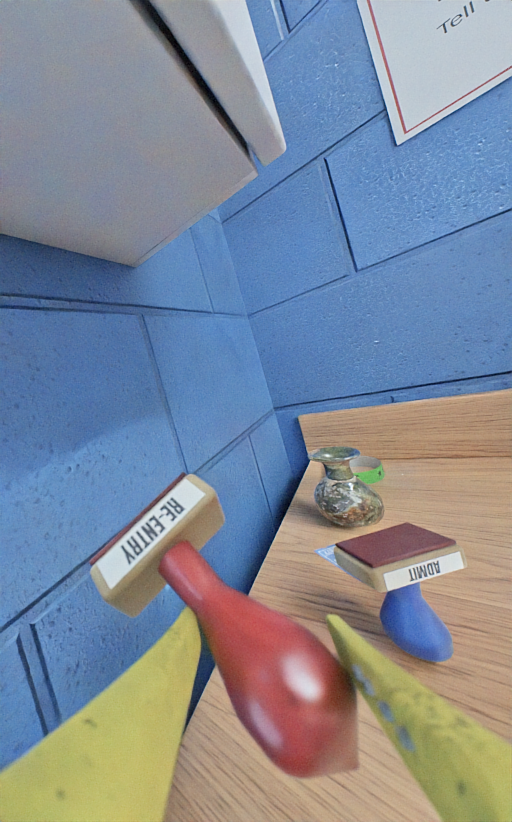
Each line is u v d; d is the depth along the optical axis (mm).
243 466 399
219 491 337
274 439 517
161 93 129
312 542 297
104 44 106
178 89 130
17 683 147
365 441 445
